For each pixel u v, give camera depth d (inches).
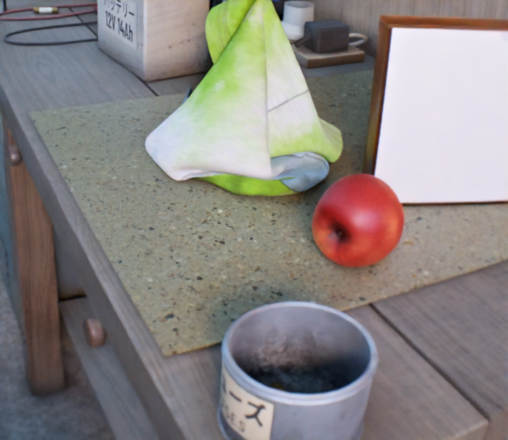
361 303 19.61
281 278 20.76
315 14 46.01
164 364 17.44
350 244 20.15
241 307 19.47
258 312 16.10
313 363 16.69
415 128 23.73
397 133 23.78
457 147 23.98
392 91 23.30
